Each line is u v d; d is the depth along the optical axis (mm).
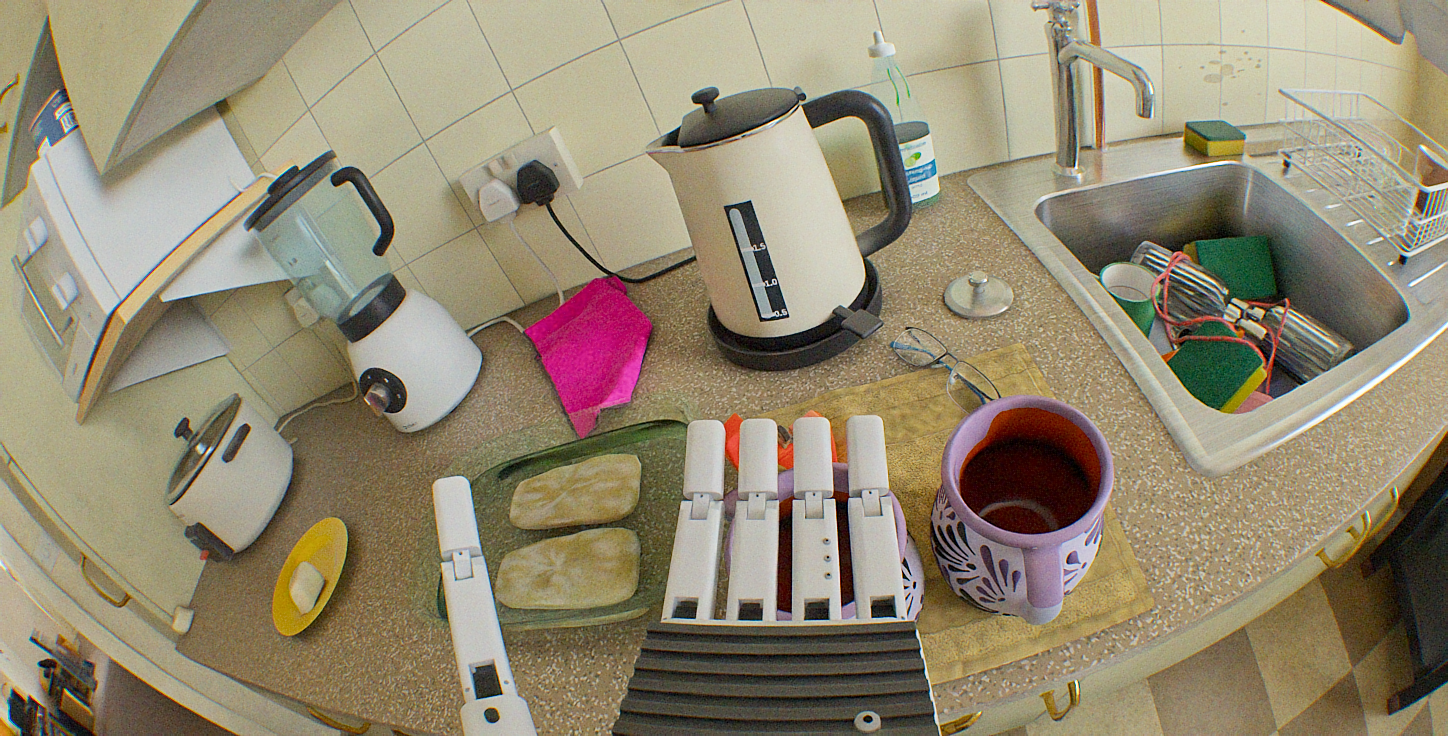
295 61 458
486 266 725
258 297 709
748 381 492
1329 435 225
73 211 216
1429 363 176
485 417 598
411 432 639
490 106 565
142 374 544
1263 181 452
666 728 100
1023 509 303
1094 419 338
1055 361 387
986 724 600
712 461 191
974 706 244
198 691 769
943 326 459
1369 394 216
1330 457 216
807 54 549
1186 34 463
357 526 535
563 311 681
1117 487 295
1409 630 320
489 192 592
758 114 363
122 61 158
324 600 436
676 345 569
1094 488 217
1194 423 295
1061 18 429
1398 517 560
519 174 581
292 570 497
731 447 317
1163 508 269
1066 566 218
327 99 510
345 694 357
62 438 339
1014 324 431
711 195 398
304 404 901
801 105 399
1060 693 519
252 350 790
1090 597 252
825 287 447
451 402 621
